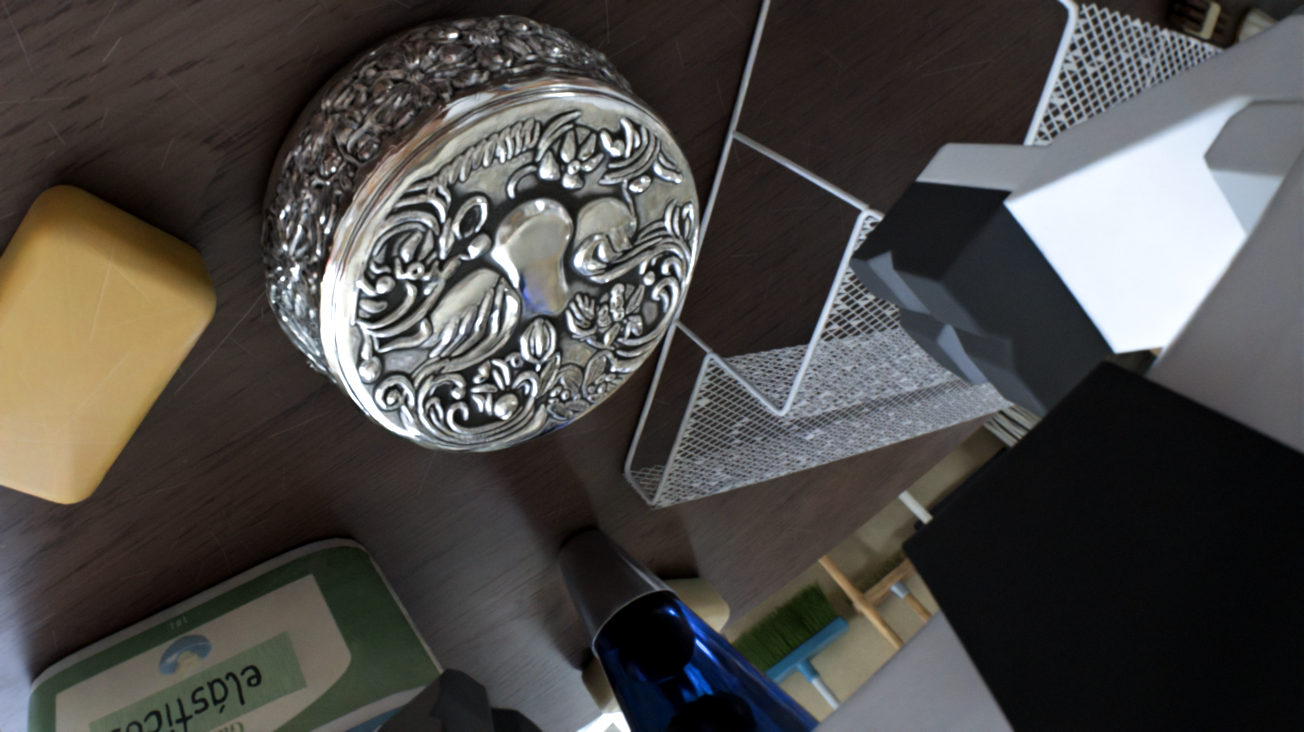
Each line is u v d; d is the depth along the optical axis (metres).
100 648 0.325
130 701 0.300
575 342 0.260
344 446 0.328
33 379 0.228
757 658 1.703
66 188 0.230
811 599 1.740
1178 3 0.411
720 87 0.311
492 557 0.400
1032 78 0.389
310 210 0.231
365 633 0.302
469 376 0.250
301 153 0.236
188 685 0.296
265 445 0.313
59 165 0.233
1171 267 0.051
